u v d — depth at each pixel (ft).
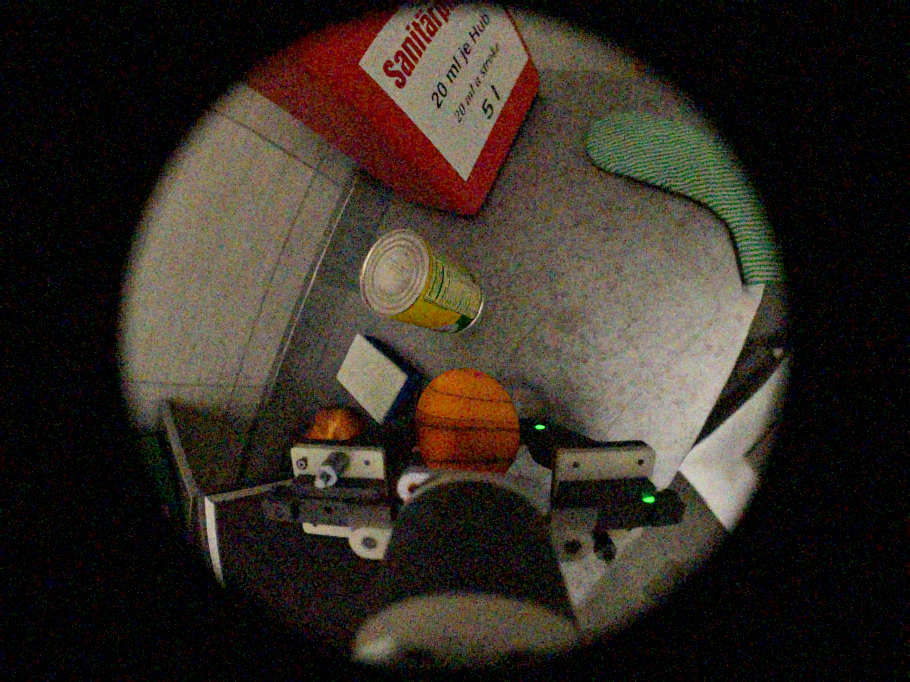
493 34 0.711
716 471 1.600
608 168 0.842
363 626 0.184
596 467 0.392
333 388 1.362
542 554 0.234
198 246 0.907
